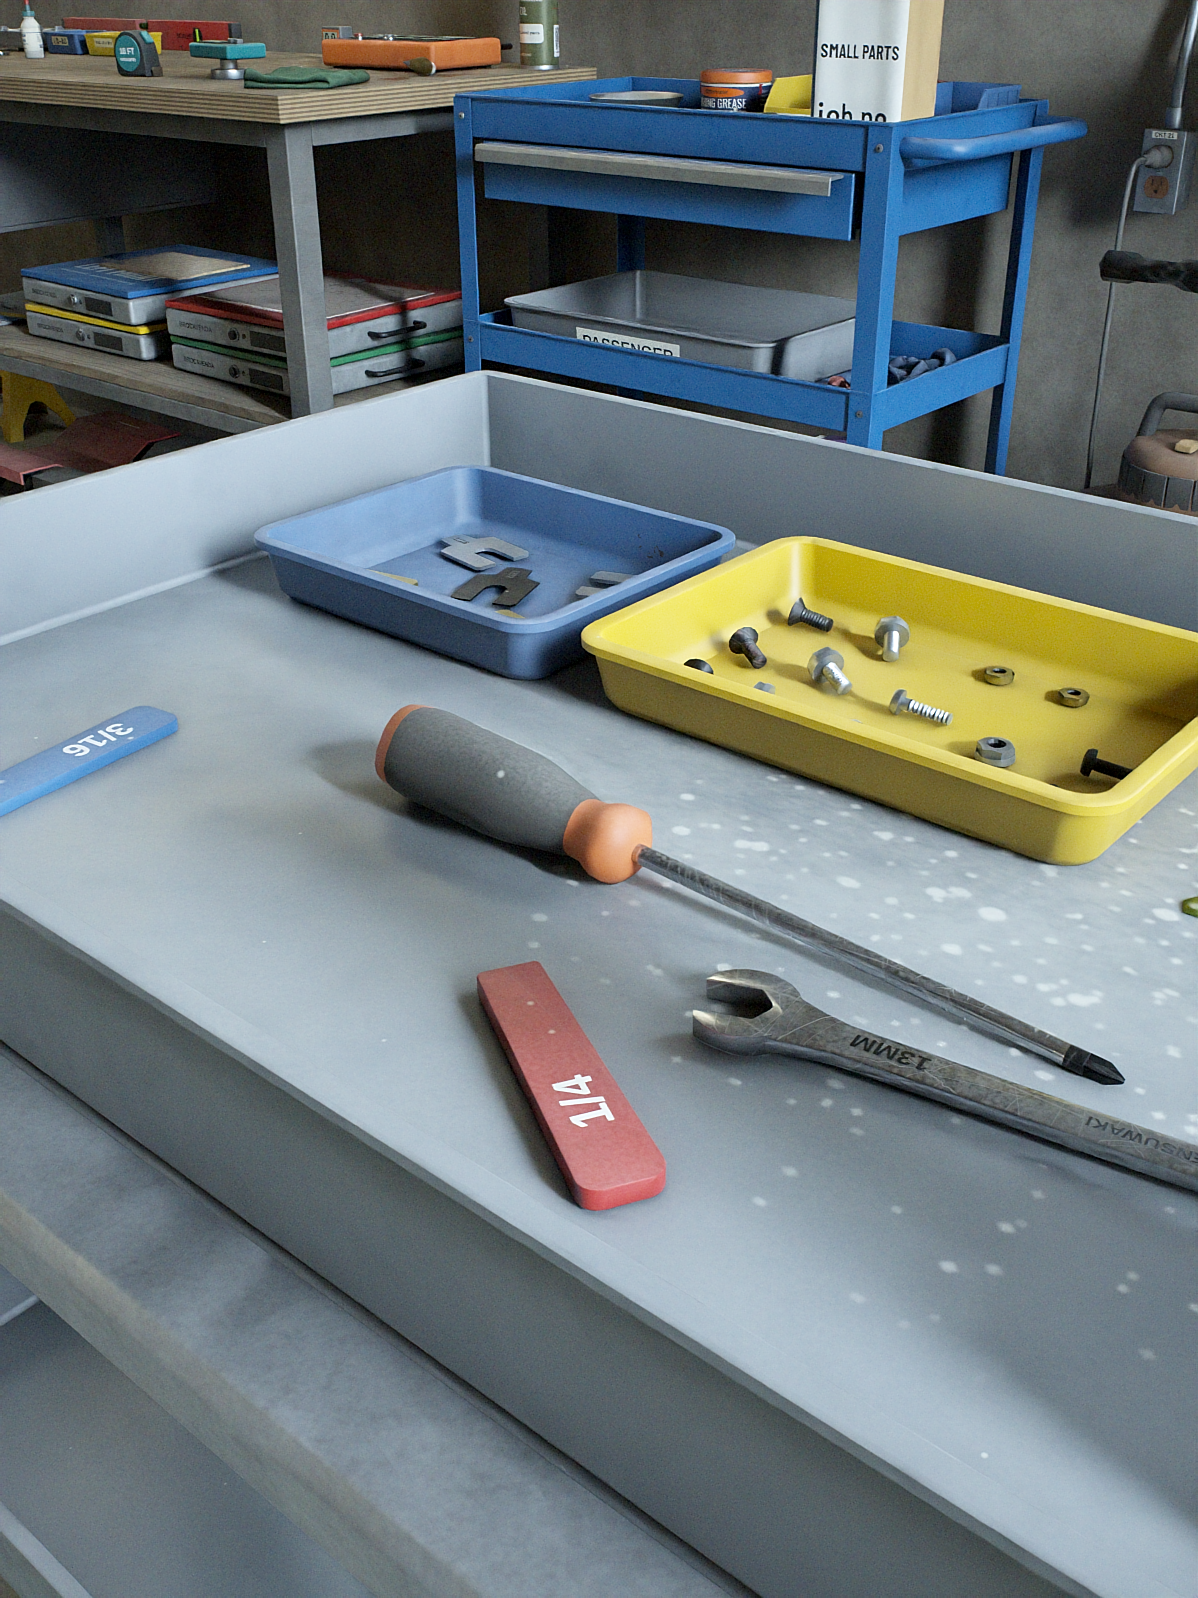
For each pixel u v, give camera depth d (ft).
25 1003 1.274
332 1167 1.030
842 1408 0.768
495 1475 0.984
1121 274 0.783
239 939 1.467
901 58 6.247
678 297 8.747
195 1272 1.138
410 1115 1.244
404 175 10.134
